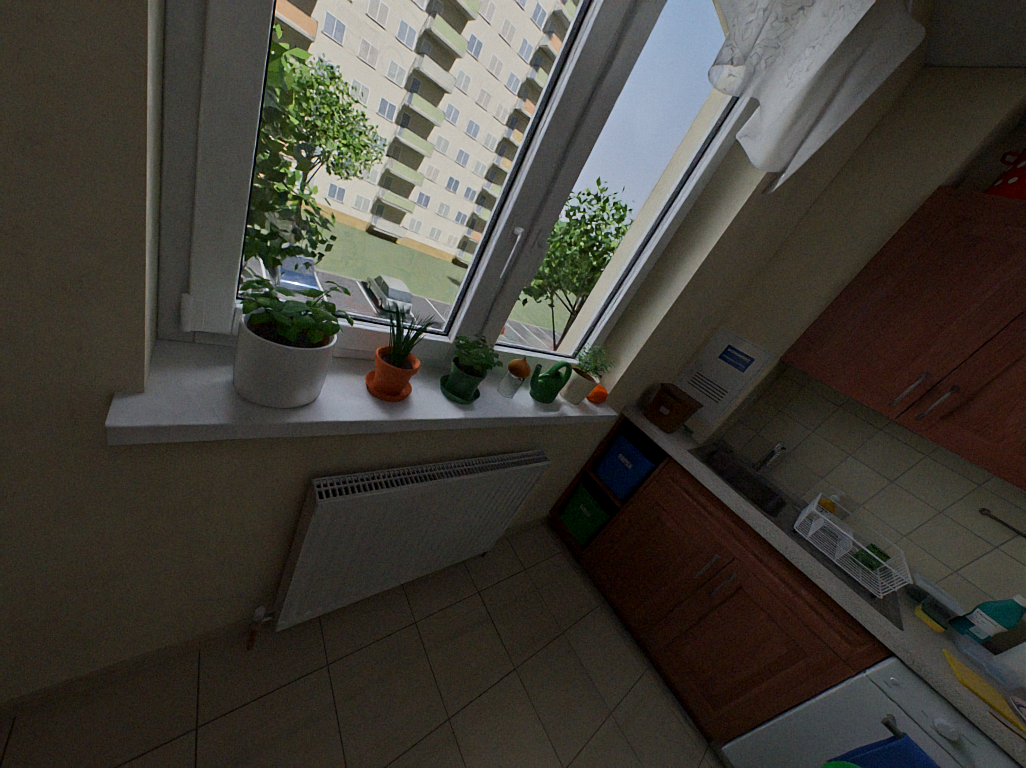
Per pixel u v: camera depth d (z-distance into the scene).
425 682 1.129
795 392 1.630
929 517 1.318
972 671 0.998
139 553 0.688
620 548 1.634
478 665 1.241
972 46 1.075
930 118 1.186
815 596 1.129
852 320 1.278
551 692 1.278
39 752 0.729
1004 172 1.121
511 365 1.028
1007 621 1.130
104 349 0.468
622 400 1.565
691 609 1.390
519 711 1.182
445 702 1.110
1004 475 1.019
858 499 1.458
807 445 1.588
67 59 0.326
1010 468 1.013
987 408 1.048
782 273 1.461
